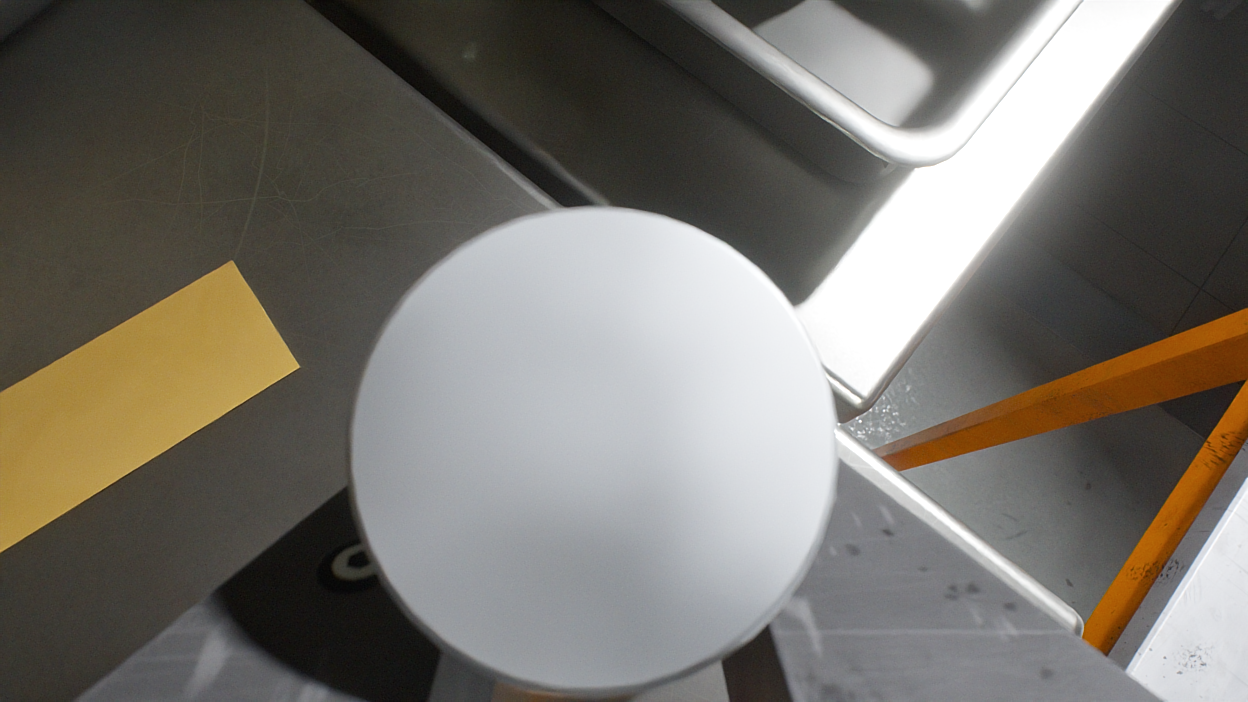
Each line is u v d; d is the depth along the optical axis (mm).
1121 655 277
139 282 245
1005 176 337
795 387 58
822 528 55
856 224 327
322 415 235
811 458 56
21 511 222
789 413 57
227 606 66
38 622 215
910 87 348
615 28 353
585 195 330
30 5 269
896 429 1159
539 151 334
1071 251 1259
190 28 274
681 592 53
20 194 253
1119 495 1141
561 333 58
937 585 68
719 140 337
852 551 73
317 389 237
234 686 57
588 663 51
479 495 54
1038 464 1151
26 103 263
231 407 233
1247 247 1272
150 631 215
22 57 268
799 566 54
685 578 53
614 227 61
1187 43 1391
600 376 57
